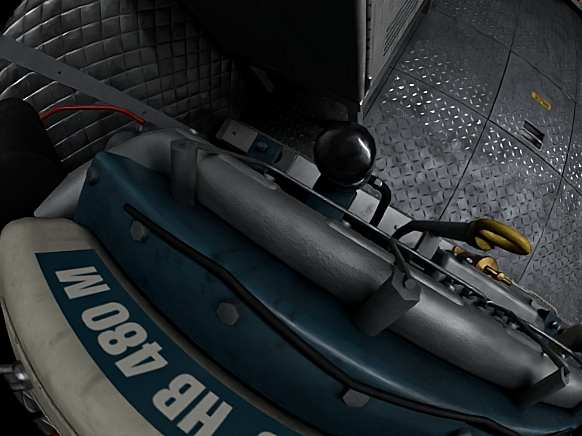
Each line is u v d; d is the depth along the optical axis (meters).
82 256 0.110
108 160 0.165
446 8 0.845
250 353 0.123
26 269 0.071
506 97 0.777
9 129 0.114
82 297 0.087
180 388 0.082
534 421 0.083
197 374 0.095
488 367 0.131
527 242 0.115
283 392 0.117
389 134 0.878
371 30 0.355
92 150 0.494
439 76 0.845
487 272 0.451
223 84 0.812
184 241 0.138
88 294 0.092
